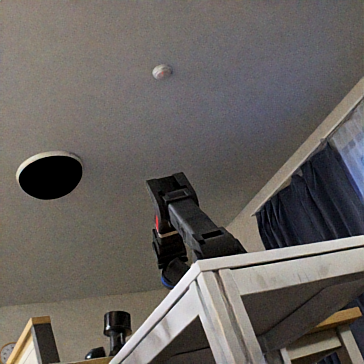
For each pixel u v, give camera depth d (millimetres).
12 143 3302
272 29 3162
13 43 2657
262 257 705
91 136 3495
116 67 3041
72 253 4794
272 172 4671
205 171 4308
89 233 4578
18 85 2913
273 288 685
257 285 679
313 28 3259
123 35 2854
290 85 3690
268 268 701
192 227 1025
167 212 1222
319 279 720
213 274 664
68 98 3130
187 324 701
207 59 3218
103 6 2646
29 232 4262
